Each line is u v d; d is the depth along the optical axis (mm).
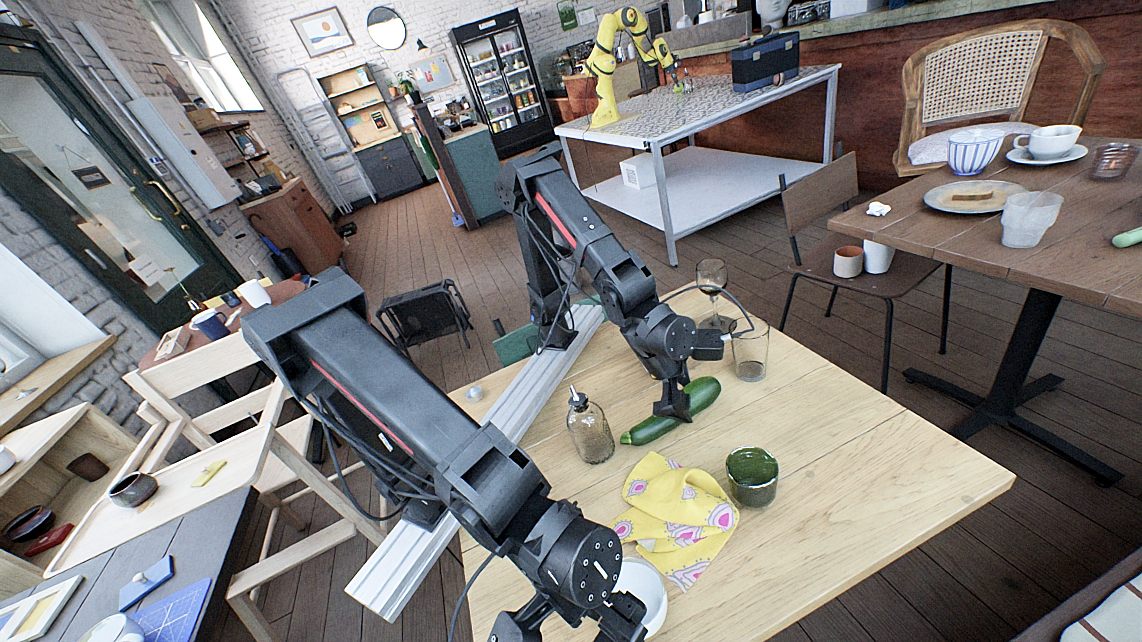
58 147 2316
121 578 802
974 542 1112
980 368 1523
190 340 1829
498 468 354
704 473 598
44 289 1904
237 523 837
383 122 7152
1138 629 603
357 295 372
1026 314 1107
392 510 1745
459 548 1518
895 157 1914
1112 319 1535
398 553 629
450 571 1456
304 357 374
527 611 401
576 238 601
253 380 3027
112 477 1528
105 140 2674
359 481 1937
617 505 639
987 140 1063
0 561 1129
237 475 982
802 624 1073
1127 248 772
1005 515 1142
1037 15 1792
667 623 499
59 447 1547
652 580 521
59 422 1444
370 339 368
